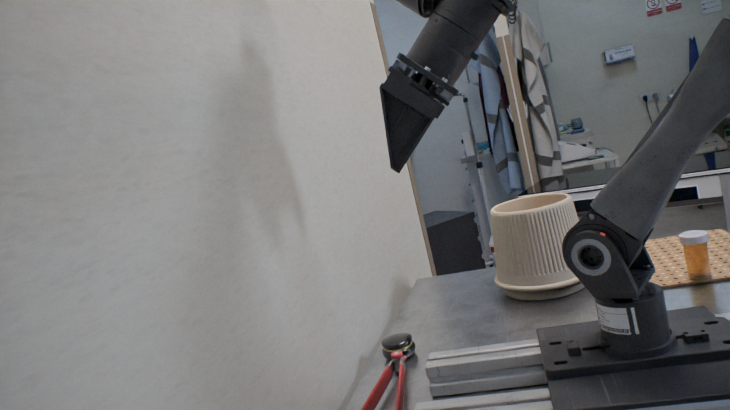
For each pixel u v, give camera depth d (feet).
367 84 3.829
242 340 1.718
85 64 1.302
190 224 1.577
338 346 2.441
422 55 1.852
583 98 15.896
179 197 1.552
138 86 1.473
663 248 3.181
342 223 2.799
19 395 0.987
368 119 3.675
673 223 13.415
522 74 10.406
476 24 1.807
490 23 1.838
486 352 2.130
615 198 1.639
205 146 1.729
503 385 2.056
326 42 3.122
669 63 15.149
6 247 1.019
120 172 1.346
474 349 2.163
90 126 1.280
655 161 1.544
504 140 10.113
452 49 1.827
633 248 1.648
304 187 2.420
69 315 1.124
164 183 1.500
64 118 1.210
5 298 0.998
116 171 1.333
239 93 2.012
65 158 1.192
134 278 1.322
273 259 2.017
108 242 1.264
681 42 14.979
